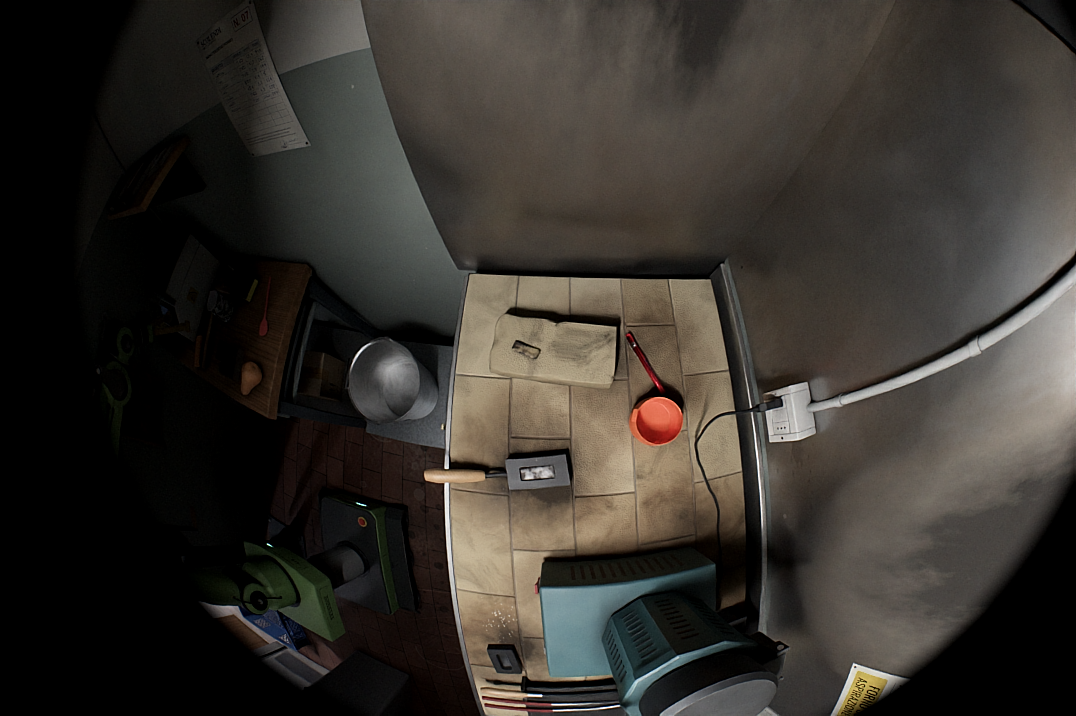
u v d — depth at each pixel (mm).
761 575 315
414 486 1004
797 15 249
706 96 366
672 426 523
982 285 138
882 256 293
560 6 264
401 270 738
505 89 350
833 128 372
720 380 595
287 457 841
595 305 662
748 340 612
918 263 233
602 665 158
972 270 153
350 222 552
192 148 241
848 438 294
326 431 1021
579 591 256
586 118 397
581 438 506
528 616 273
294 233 561
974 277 150
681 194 534
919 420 187
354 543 601
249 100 244
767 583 308
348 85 300
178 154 192
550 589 254
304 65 248
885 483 198
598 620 223
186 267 373
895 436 215
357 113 342
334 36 233
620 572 305
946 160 182
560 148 440
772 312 539
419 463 1077
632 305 673
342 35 237
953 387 153
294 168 395
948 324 180
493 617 259
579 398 549
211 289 506
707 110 385
